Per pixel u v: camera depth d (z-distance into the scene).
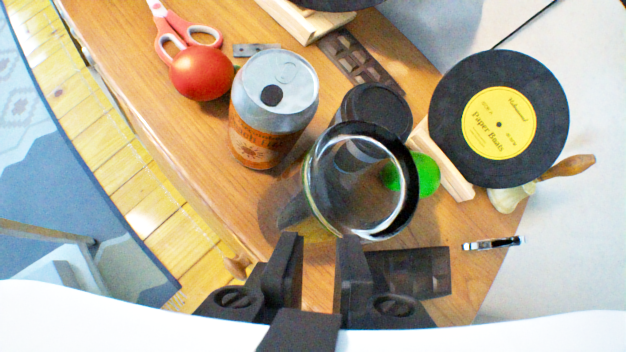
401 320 0.051
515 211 0.406
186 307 0.921
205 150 0.286
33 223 0.796
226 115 0.303
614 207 0.341
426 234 0.339
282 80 0.196
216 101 0.304
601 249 0.399
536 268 0.568
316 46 0.367
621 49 0.222
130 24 0.295
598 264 0.419
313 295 0.279
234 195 0.283
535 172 0.300
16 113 0.855
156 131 0.275
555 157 0.279
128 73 0.280
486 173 0.333
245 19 0.346
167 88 0.290
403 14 0.431
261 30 0.348
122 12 0.295
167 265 0.941
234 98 0.196
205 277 0.973
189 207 1.023
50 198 0.844
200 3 0.332
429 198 0.355
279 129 0.200
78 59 1.010
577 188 0.385
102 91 1.018
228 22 0.337
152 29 0.302
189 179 0.274
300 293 0.095
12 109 0.851
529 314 0.690
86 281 0.709
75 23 0.271
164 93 0.288
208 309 0.052
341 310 0.065
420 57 0.426
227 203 0.279
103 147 0.969
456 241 0.351
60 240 0.625
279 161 0.280
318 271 0.288
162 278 0.919
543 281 0.573
